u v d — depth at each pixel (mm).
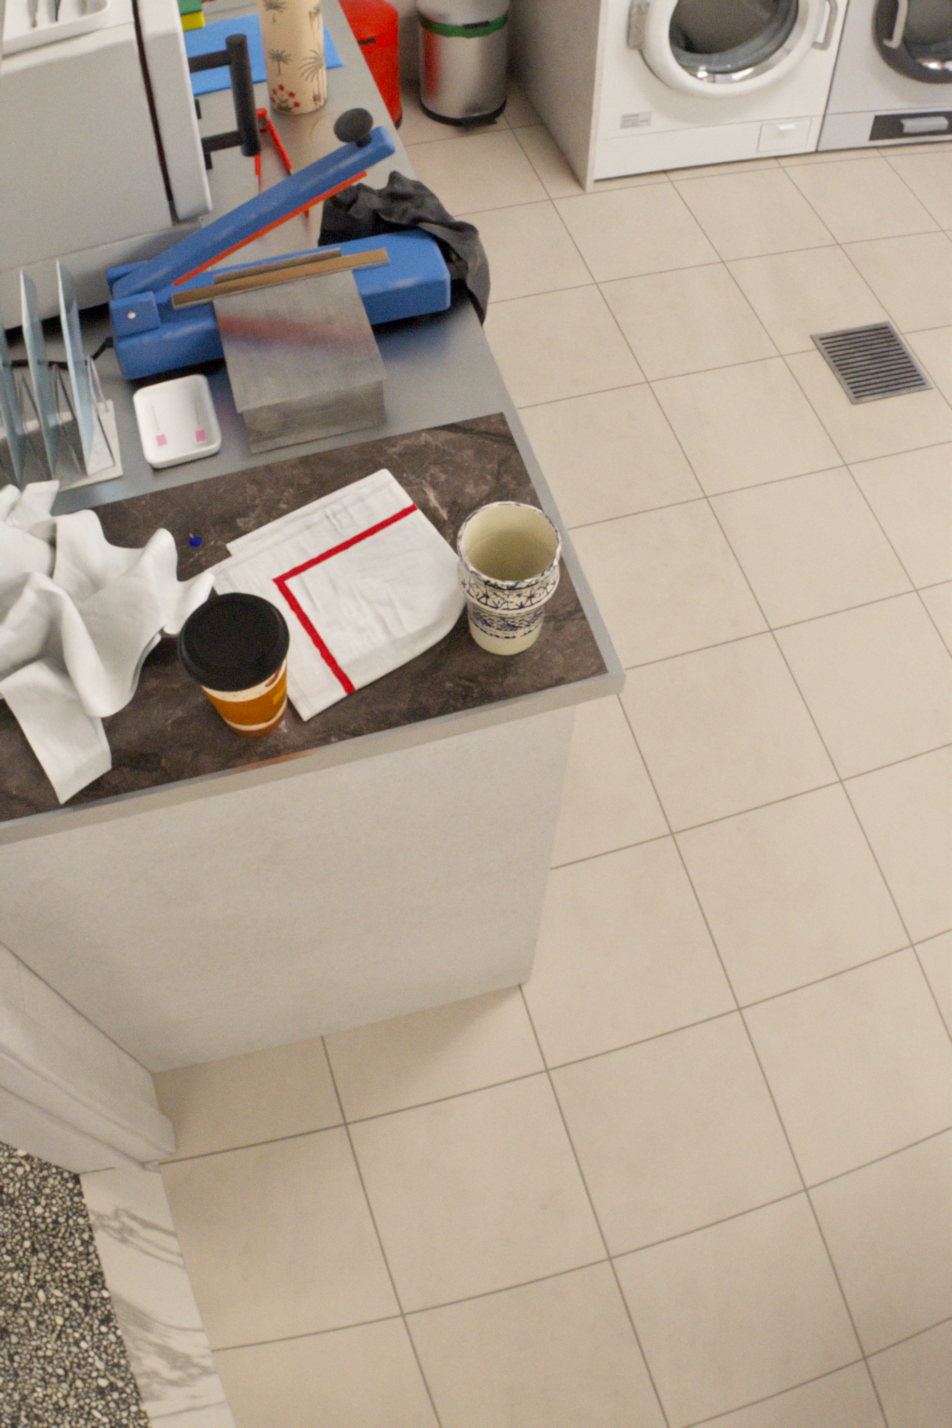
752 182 2779
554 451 2309
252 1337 1451
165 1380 1401
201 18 1563
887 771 1942
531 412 2362
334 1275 1510
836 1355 1420
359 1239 1541
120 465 1132
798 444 2324
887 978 1748
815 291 2567
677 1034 1710
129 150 1089
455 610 1020
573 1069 1684
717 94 2551
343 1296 1493
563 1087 1669
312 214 1337
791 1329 1450
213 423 1151
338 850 1147
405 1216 1562
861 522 2221
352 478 1125
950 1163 1578
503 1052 1699
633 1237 1542
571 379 2411
